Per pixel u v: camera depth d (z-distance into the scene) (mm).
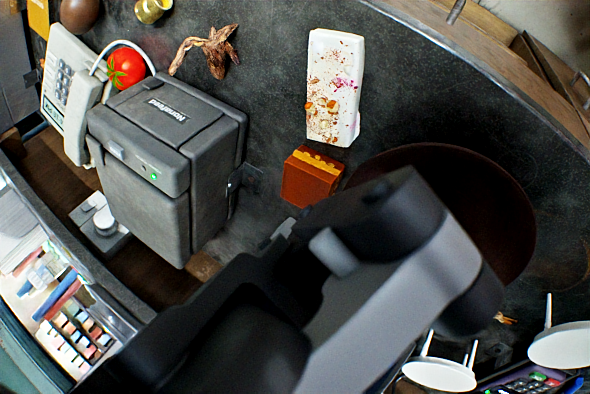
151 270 581
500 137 224
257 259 82
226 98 356
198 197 342
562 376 283
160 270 586
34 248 499
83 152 481
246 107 349
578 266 236
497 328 348
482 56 248
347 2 226
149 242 404
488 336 365
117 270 559
